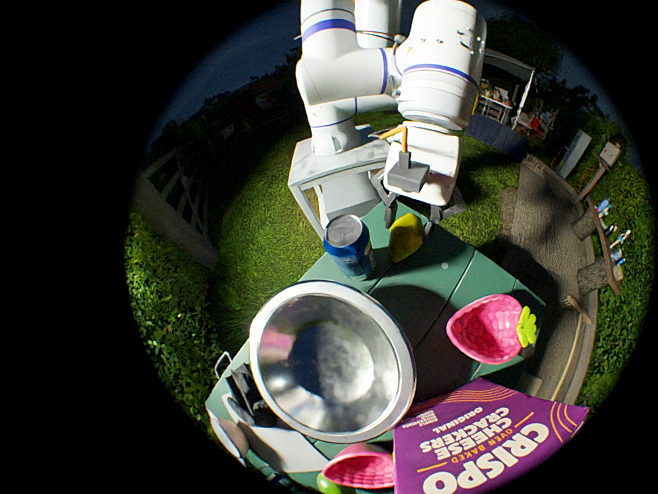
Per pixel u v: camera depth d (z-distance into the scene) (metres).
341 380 0.177
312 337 0.208
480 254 0.303
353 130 0.462
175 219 0.386
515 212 1.128
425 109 0.123
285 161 1.548
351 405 0.144
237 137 3.395
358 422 0.114
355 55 0.114
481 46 0.058
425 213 1.080
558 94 5.151
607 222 0.687
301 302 0.196
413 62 0.093
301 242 0.951
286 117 3.255
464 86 0.097
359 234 0.182
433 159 0.170
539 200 1.263
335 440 0.085
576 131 1.434
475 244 0.958
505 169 1.513
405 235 0.245
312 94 0.149
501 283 0.269
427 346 0.219
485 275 0.279
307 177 0.416
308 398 0.142
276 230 1.010
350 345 0.207
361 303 0.190
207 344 0.439
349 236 0.180
